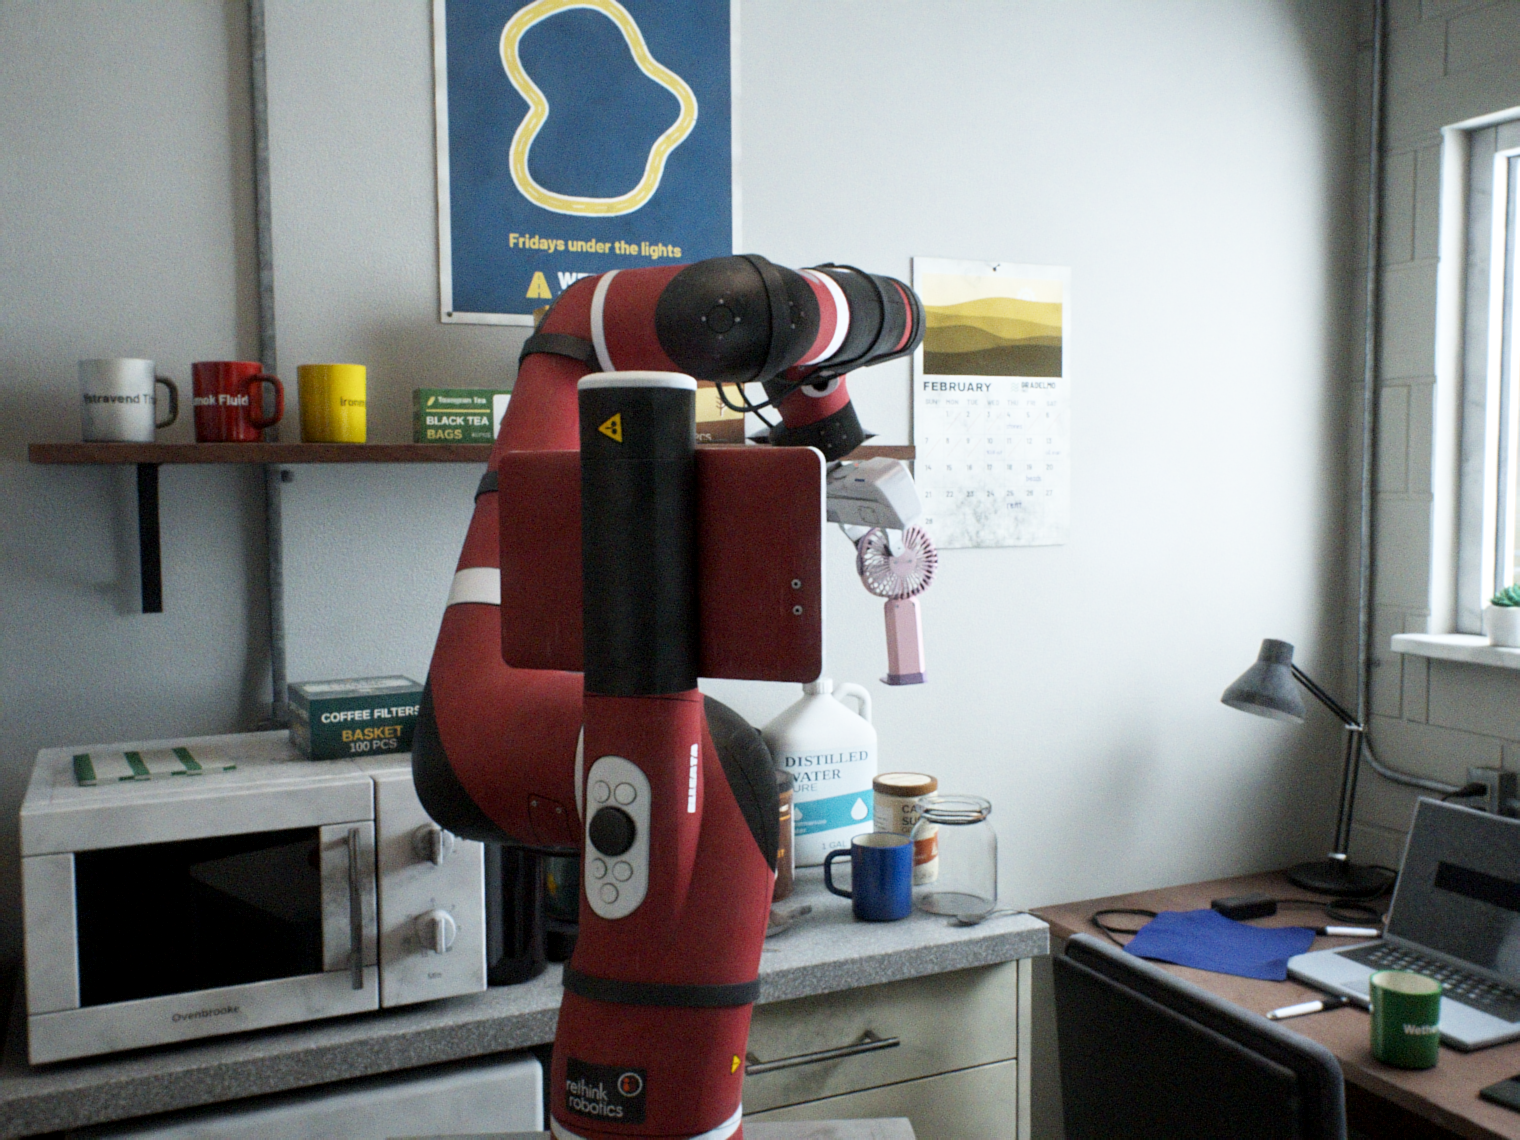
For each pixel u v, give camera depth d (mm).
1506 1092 1649
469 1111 1509
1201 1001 1553
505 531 1050
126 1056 1409
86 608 1781
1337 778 2678
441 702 1108
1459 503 2498
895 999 1754
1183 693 2513
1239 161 2491
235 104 1817
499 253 1963
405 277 1917
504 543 1052
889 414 2235
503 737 1068
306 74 1849
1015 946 1775
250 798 1421
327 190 1869
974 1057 1808
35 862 1345
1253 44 2488
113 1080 1355
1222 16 2456
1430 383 2470
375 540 1921
